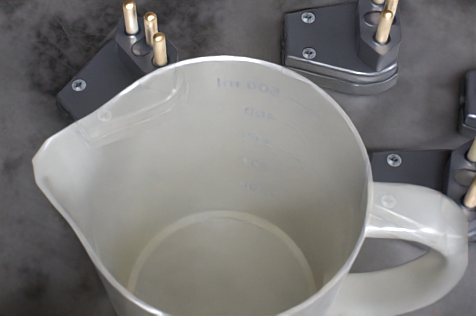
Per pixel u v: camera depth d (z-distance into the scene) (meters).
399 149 0.452
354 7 0.470
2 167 0.441
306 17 0.467
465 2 0.495
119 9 0.486
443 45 0.481
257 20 0.486
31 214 0.430
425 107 0.464
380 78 0.456
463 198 0.406
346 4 0.471
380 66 0.448
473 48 0.481
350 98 0.465
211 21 0.484
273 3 0.491
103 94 0.442
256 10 0.489
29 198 0.434
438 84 0.470
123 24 0.444
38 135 0.450
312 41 0.460
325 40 0.460
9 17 0.482
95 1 0.488
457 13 0.491
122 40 0.440
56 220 0.429
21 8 0.485
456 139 0.455
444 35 0.484
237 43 0.478
